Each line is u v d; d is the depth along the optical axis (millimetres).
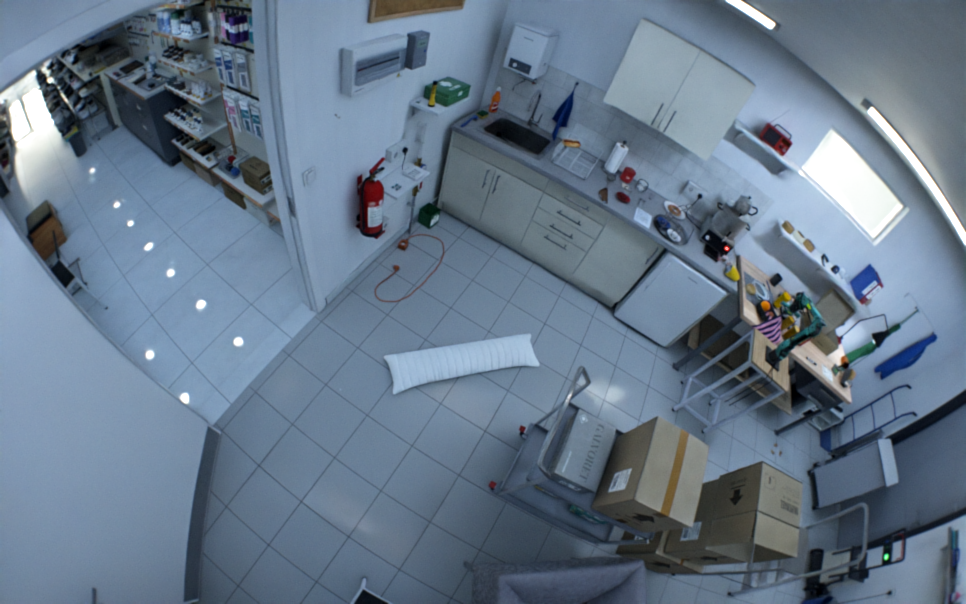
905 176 1335
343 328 2378
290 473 1760
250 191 2475
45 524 386
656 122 2044
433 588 1580
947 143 309
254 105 2076
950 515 826
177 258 2317
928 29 111
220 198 2767
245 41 1710
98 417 756
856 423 2594
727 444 2499
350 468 1875
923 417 1655
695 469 1304
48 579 300
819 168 1832
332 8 1077
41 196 2142
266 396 1973
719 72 1618
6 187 1908
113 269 2074
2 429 322
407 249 2909
